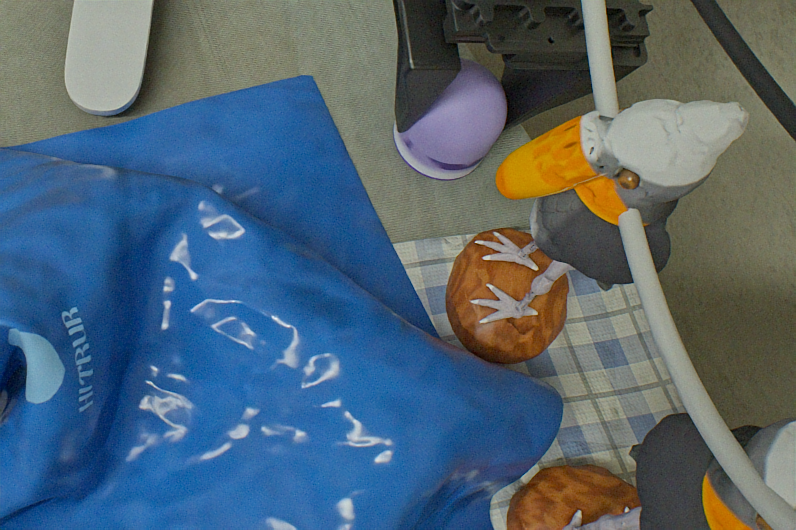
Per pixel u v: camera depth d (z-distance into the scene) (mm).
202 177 384
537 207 286
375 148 396
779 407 547
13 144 401
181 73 422
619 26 297
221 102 404
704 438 203
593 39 253
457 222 374
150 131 400
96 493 290
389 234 372
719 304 607
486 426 269
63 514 285
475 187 384
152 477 287
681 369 216
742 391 585
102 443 282
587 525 269
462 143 358
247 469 275
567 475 295
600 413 323
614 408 323
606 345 338
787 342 538
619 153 235
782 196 536
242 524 264
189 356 300
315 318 284
